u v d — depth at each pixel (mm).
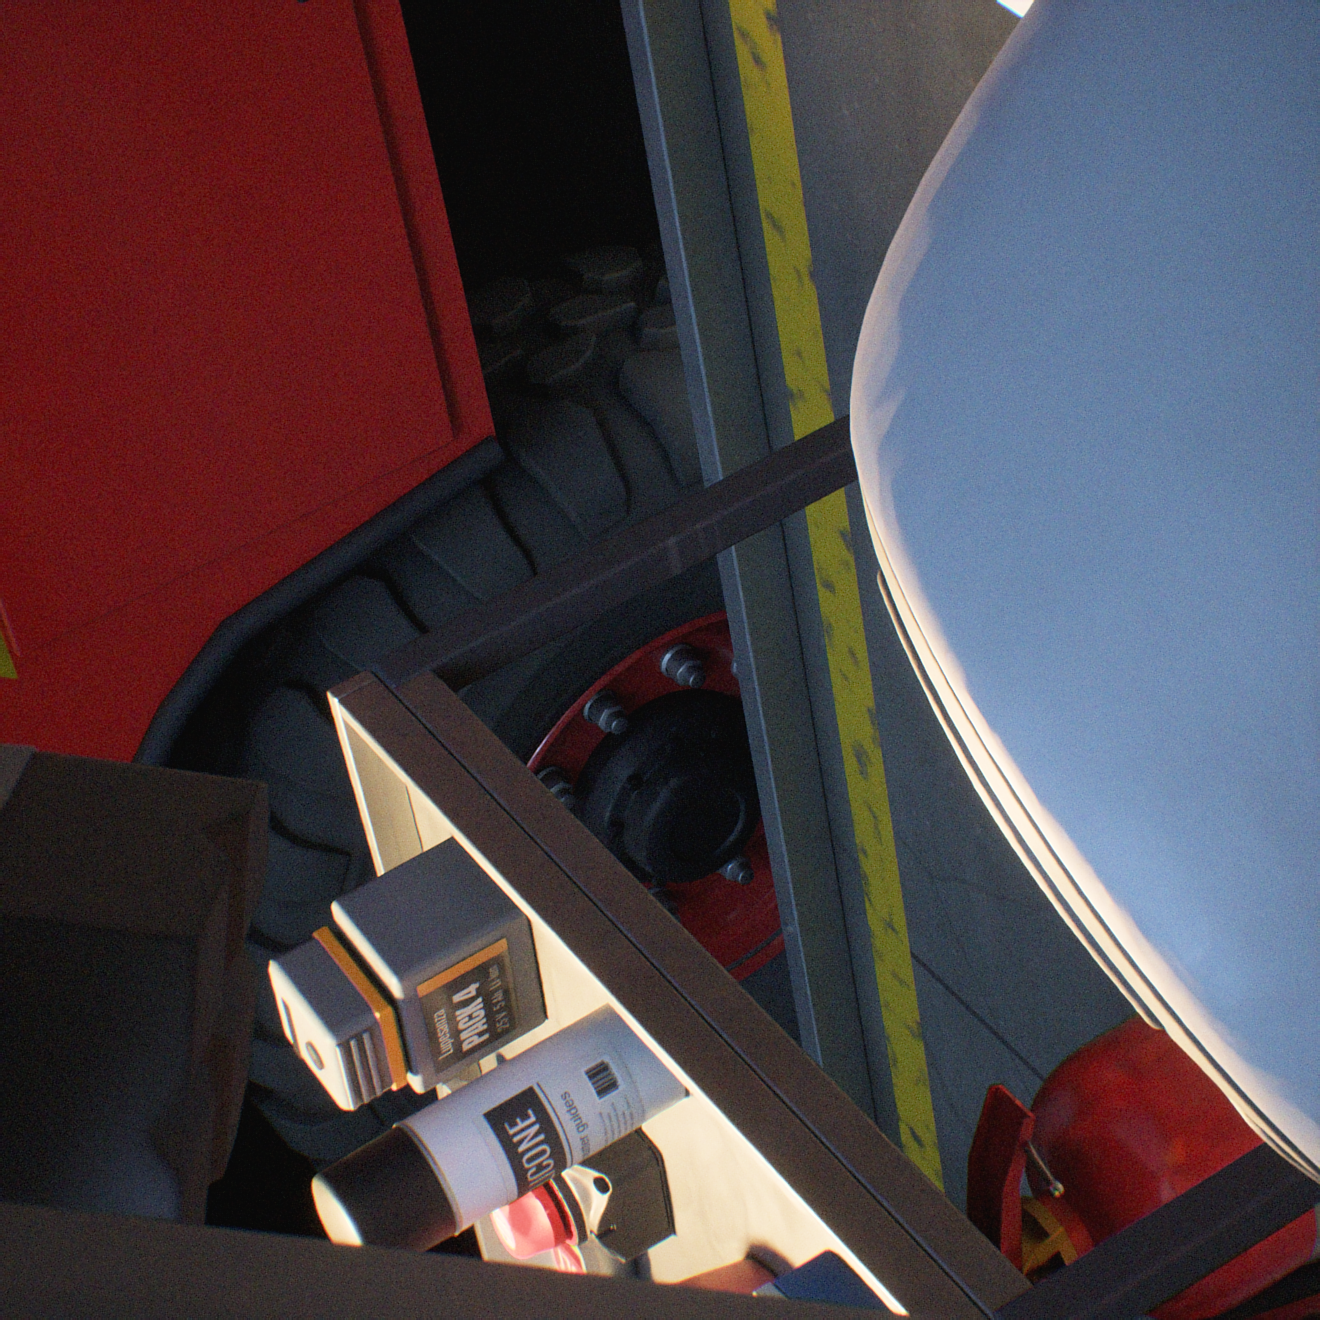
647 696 3954
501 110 5048
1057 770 200
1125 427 198
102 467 3183
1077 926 208
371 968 1722
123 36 2974
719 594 3803
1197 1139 1822
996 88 217
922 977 3764
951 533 205
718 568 3760
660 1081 1617
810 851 3792
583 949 1602
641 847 3949
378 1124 3891
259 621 3373
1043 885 208
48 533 3187
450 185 5368
